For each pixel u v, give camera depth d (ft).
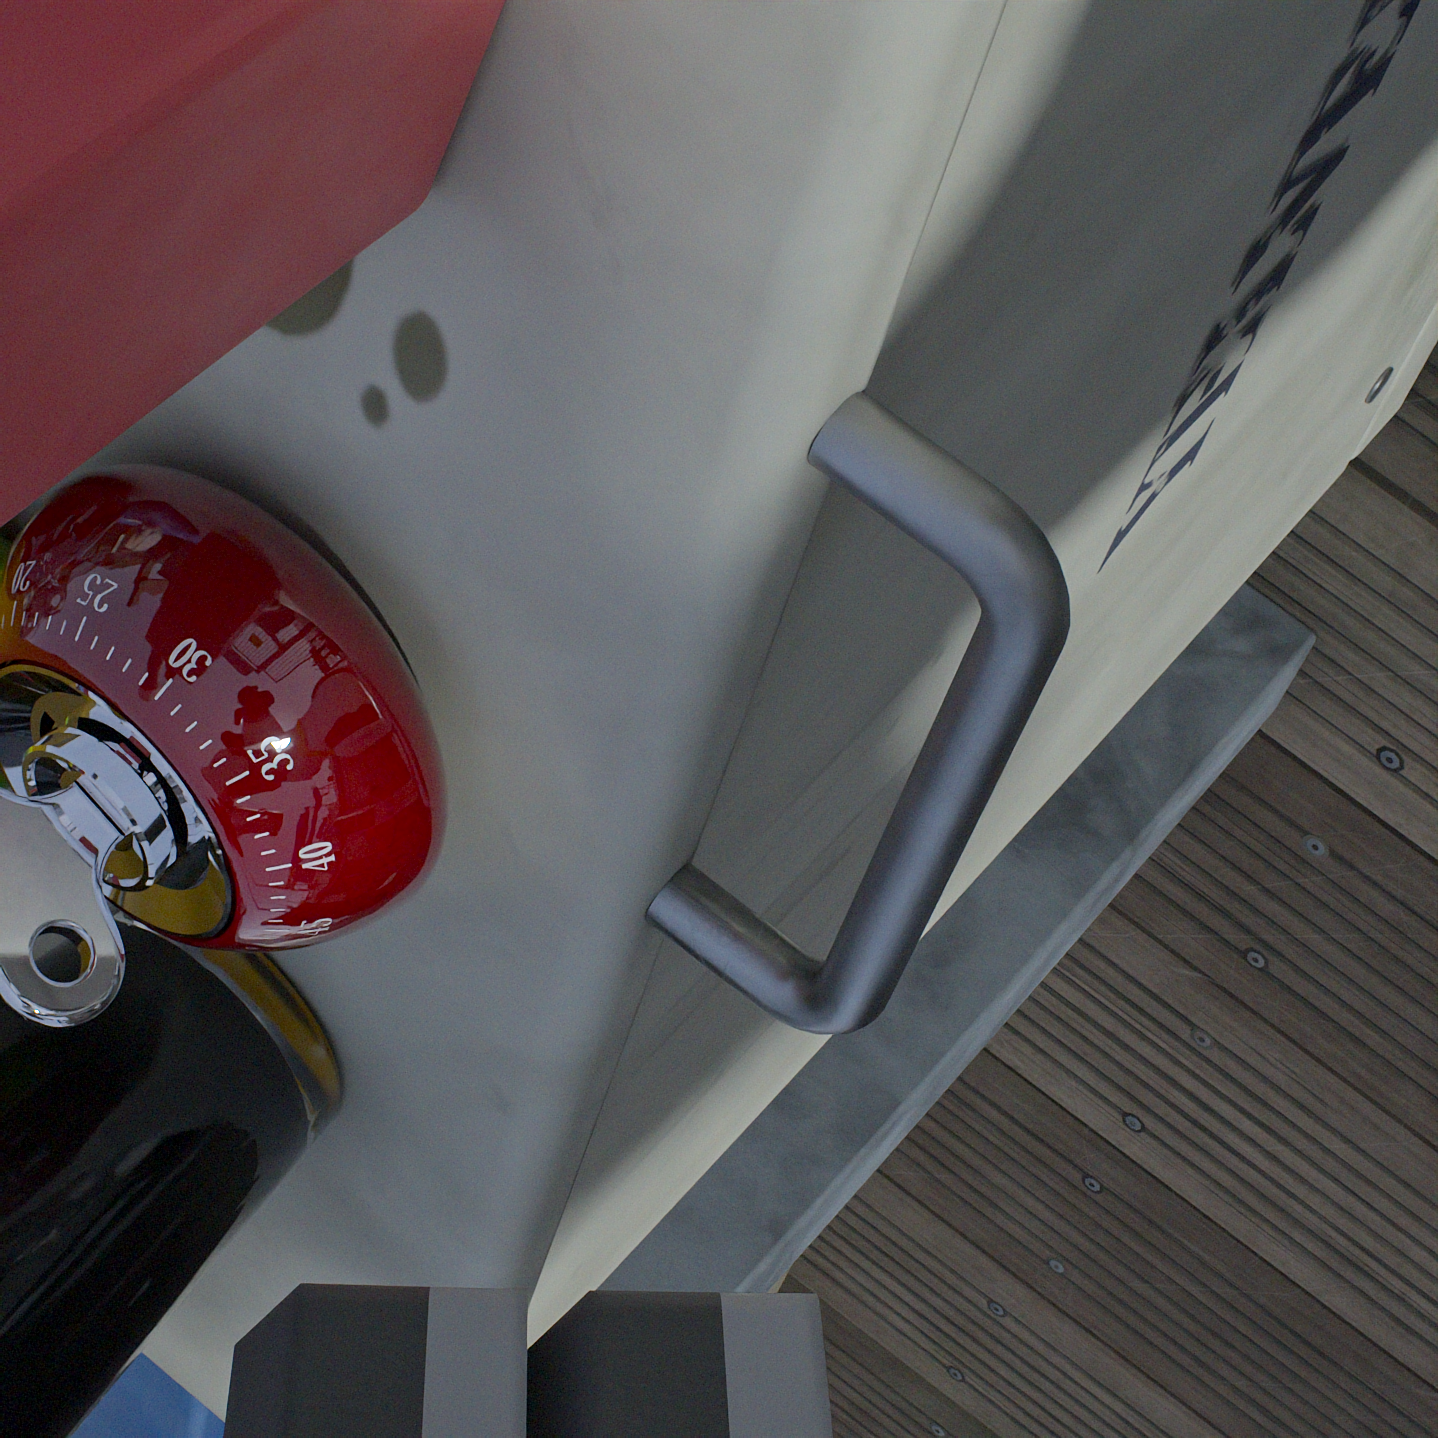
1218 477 2.658
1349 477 3.577
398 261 1.429
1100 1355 5.061
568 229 1.340
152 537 1.561
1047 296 1.736
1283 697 3.863
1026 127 1.484
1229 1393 4.898
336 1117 2.027
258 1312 2.330
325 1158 2.078
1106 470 2.210
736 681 1.528
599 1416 0.300
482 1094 1.878
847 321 1.304
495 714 1.611
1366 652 3.725
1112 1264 4.880
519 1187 1.945
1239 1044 4.342
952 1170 5.000
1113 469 2.230
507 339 1.414
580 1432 0.299
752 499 1.391
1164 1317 4.880
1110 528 2.373
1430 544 3.555
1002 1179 4.926
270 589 1.550
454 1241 2.032
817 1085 3.266
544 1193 1.968
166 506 1.570
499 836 1.682
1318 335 2.629
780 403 1.337
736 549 1.420
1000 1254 5.066
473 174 1.357
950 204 1.461
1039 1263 5.010
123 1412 3.964
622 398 1.388
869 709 2.049
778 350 1.310
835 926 2.480
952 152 1.411
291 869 1.583
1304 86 1.950
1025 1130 4.802
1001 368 1.753
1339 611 3.712
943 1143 4.968
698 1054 2.337
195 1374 2.505
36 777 1.631
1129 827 3.532
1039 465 2.007
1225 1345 4.822
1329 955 4.106
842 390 1.355
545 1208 1.994
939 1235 5.141
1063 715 2.776
